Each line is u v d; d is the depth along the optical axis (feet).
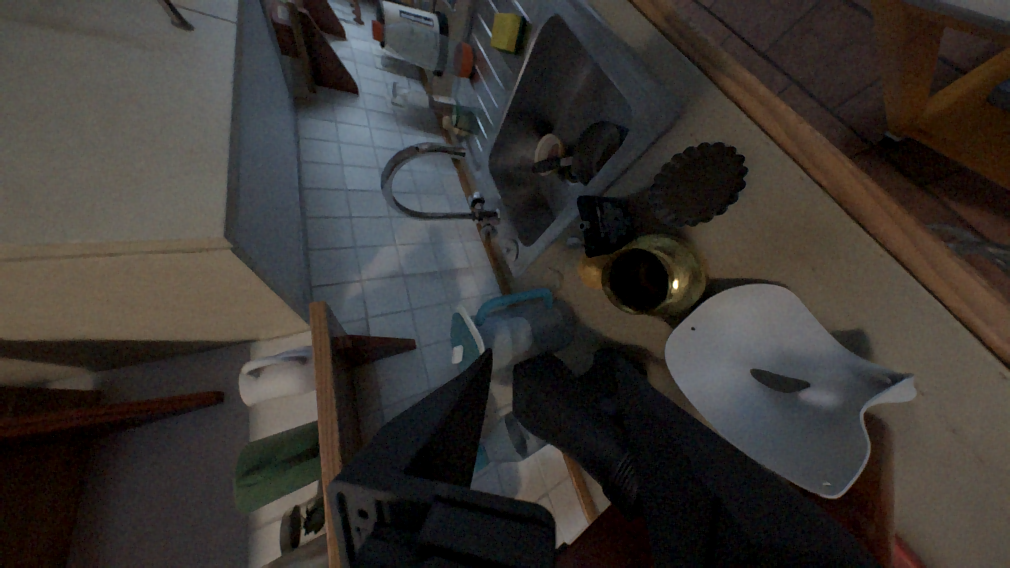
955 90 1.485
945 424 0.599
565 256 1.647
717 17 2.818
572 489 1.791
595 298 1.480
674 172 1.014
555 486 1.759
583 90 1.929
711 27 2.872
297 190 1.862
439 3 2.783
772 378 0.855
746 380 0.756
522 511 0.171
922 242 0.589
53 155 0.653
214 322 1.119
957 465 0.594
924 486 0.636
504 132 2.145
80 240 0.600
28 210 0.587
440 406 0.286
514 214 2.223
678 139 0.989
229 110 0.919
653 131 1.054
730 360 0.801
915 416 0.632
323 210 1.993
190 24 1.011
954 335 0.574
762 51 2.561
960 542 0.605
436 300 2.035
